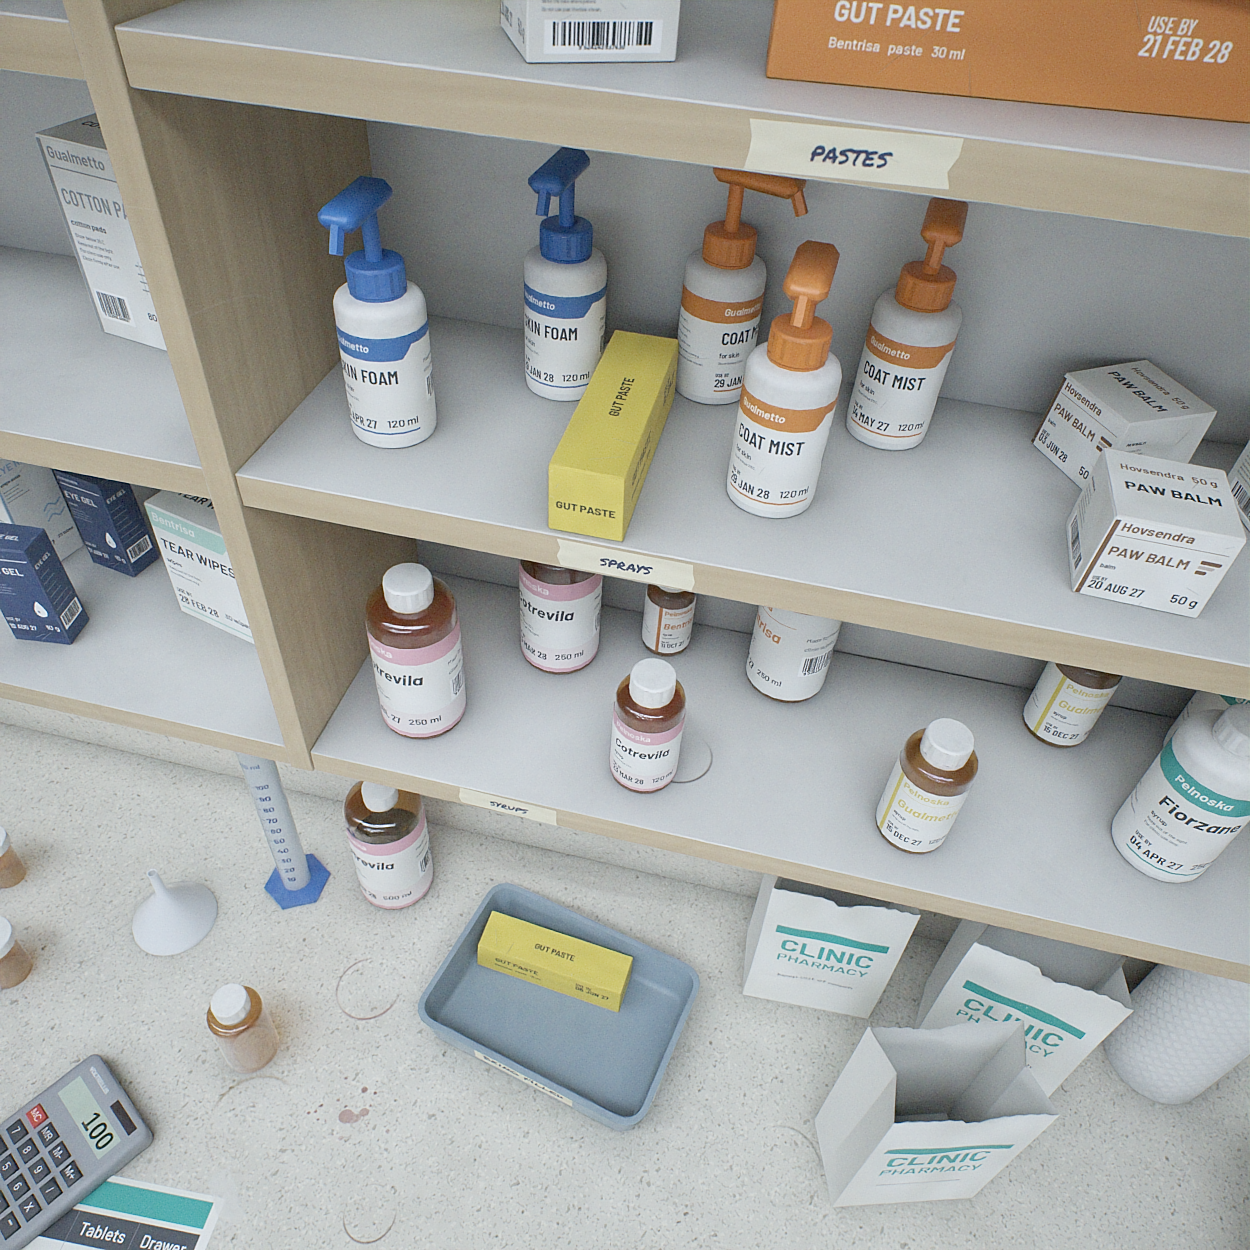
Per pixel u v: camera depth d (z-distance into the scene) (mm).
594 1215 806
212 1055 882
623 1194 818
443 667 651
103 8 365
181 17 385
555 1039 909
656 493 523
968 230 546
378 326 488
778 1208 817
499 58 366
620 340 565
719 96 346
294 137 509
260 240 497
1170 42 343
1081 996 774
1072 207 337
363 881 971
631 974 956
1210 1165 861
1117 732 737
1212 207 327
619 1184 824
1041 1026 820
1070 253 542
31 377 574
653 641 760
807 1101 882
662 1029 921
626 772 657
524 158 575
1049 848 656
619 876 1041
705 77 363
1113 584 472
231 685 722
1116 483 467
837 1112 814
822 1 347
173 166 420
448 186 598
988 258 554
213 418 490
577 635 720
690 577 491
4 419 540
